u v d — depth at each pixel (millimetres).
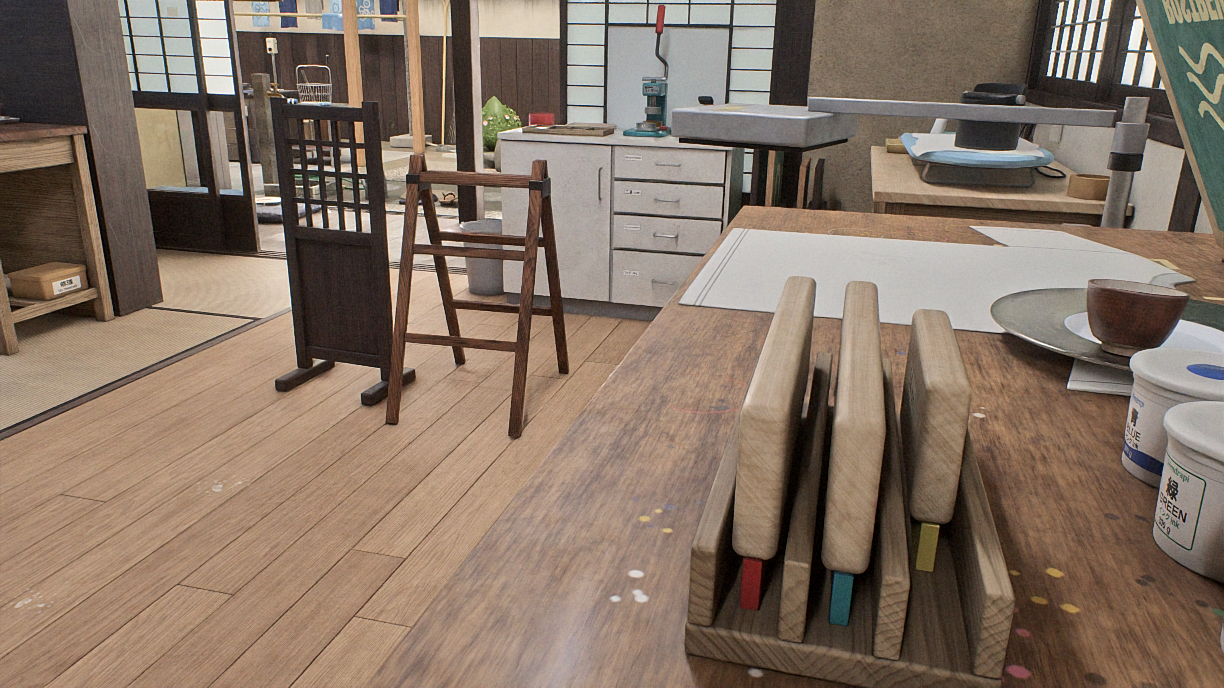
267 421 2616
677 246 3505
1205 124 1102
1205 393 556
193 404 2728
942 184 2242
